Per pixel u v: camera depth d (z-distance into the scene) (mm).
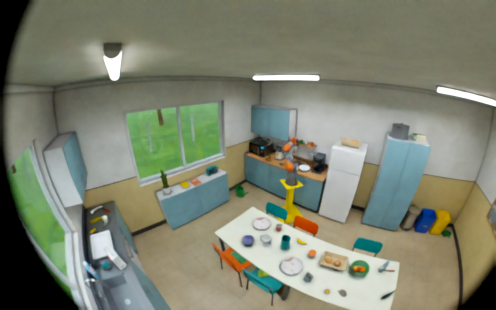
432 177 1931
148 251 1599
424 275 840
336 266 1200
